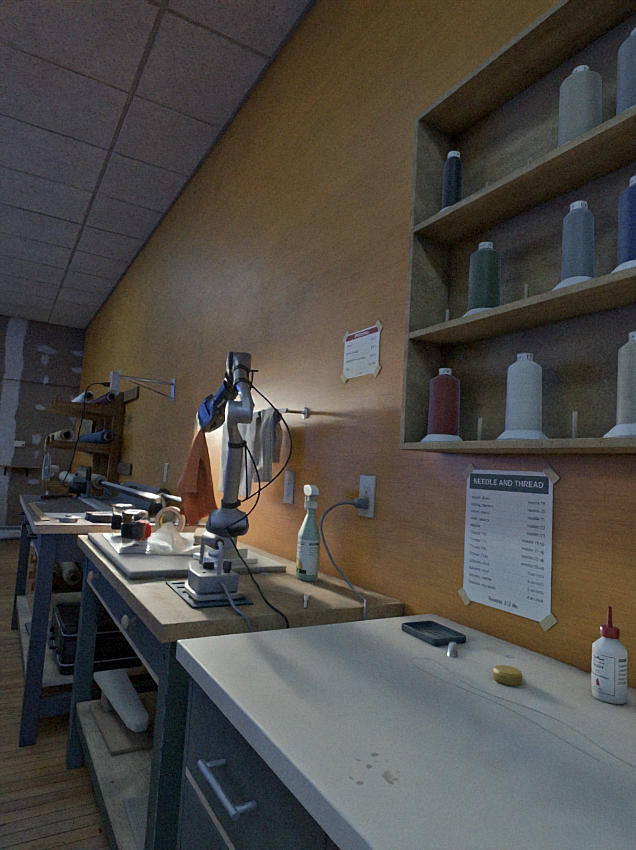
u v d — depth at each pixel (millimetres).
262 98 2536
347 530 1582
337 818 497
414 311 1233
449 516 1234
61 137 3149
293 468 1908
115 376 3183
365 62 1756
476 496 1169
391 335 1491
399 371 1445
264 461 1898
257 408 2231
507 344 1124
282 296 2129
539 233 1081
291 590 1395
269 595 1325
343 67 1881
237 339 2508
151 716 1959
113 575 1473
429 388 1244
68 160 3389
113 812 1413
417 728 668
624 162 929
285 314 2089
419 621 1115
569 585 965
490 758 606
